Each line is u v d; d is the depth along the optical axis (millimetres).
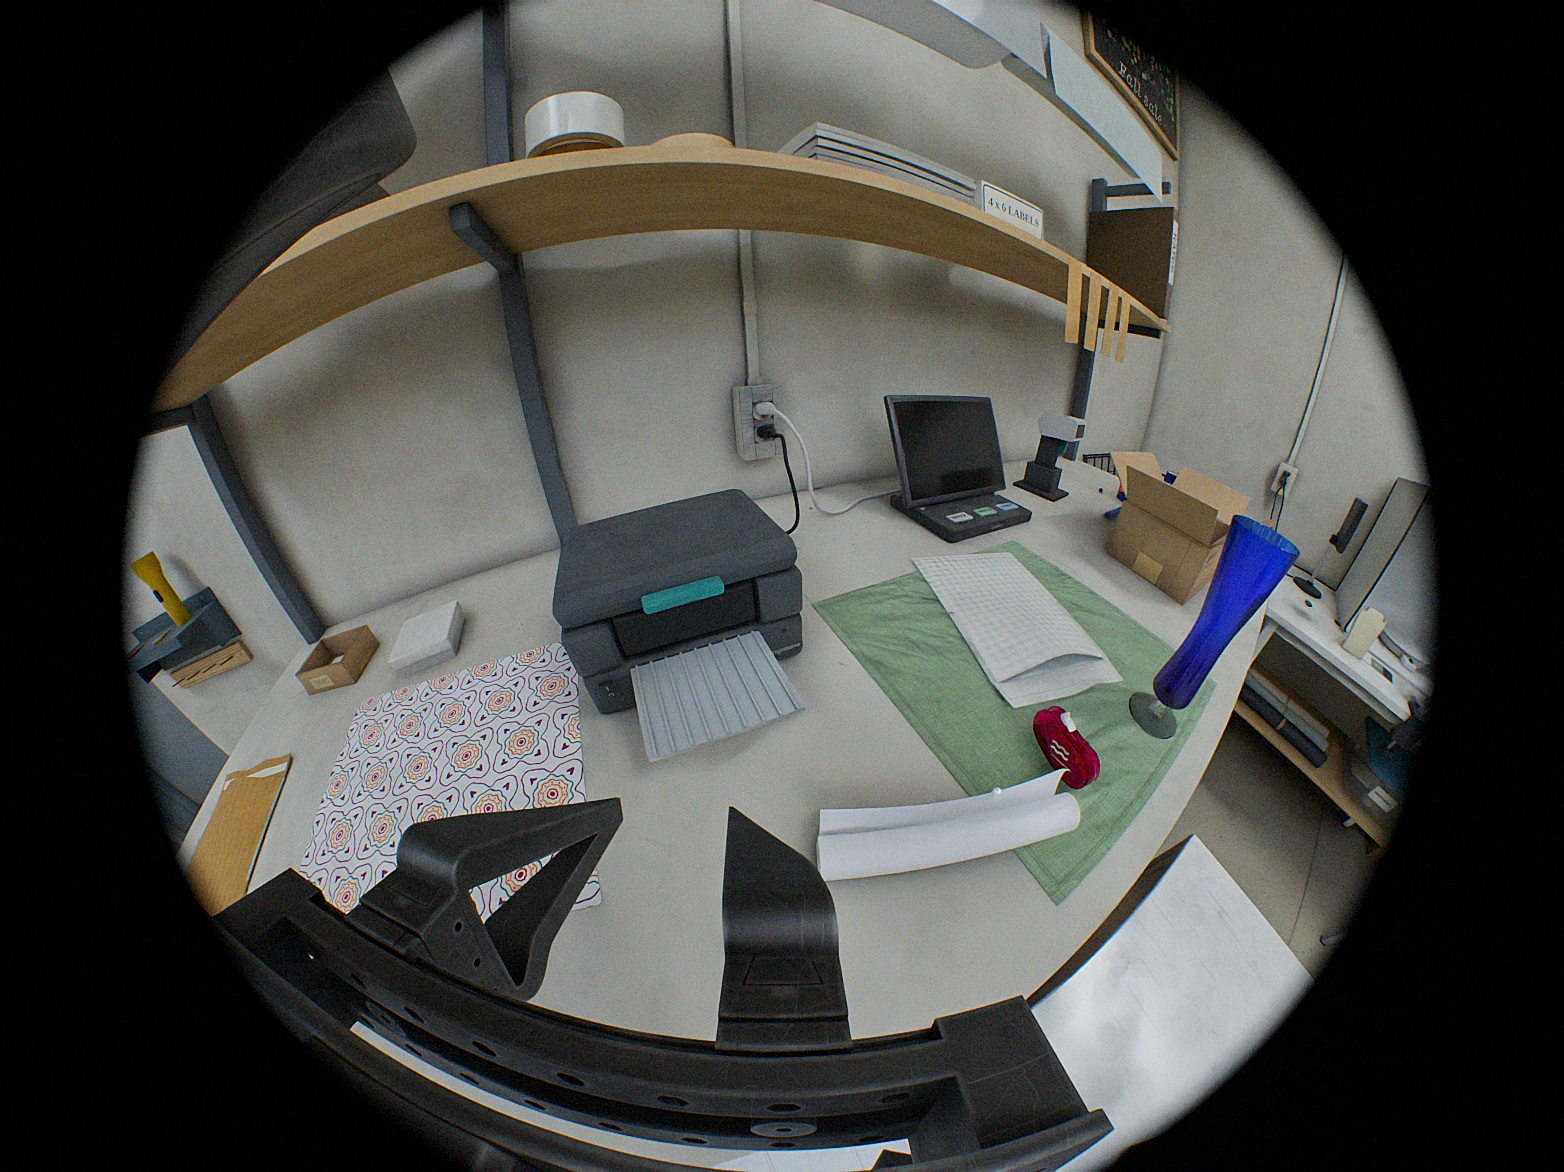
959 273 595
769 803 256
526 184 172
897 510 652
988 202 350
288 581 348
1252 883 506
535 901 75
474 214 177
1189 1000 95
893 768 273
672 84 256
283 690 304
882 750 287
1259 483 806
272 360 214
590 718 319
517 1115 68
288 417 268
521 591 498
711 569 284
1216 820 729
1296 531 696
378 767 244
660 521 345
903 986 146
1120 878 166
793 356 594
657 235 404
